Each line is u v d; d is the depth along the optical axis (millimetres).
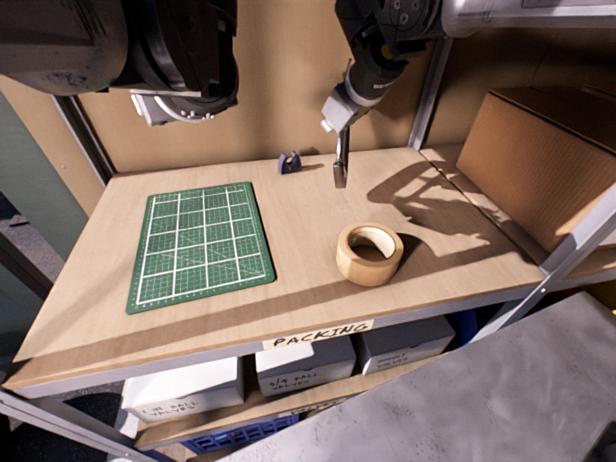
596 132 438
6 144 603
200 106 201
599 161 414
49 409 418
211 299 423
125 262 472
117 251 489
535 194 519
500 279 461
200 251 489
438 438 315
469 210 593
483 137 623
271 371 596
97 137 621
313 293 434
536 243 524
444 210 592
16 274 820
